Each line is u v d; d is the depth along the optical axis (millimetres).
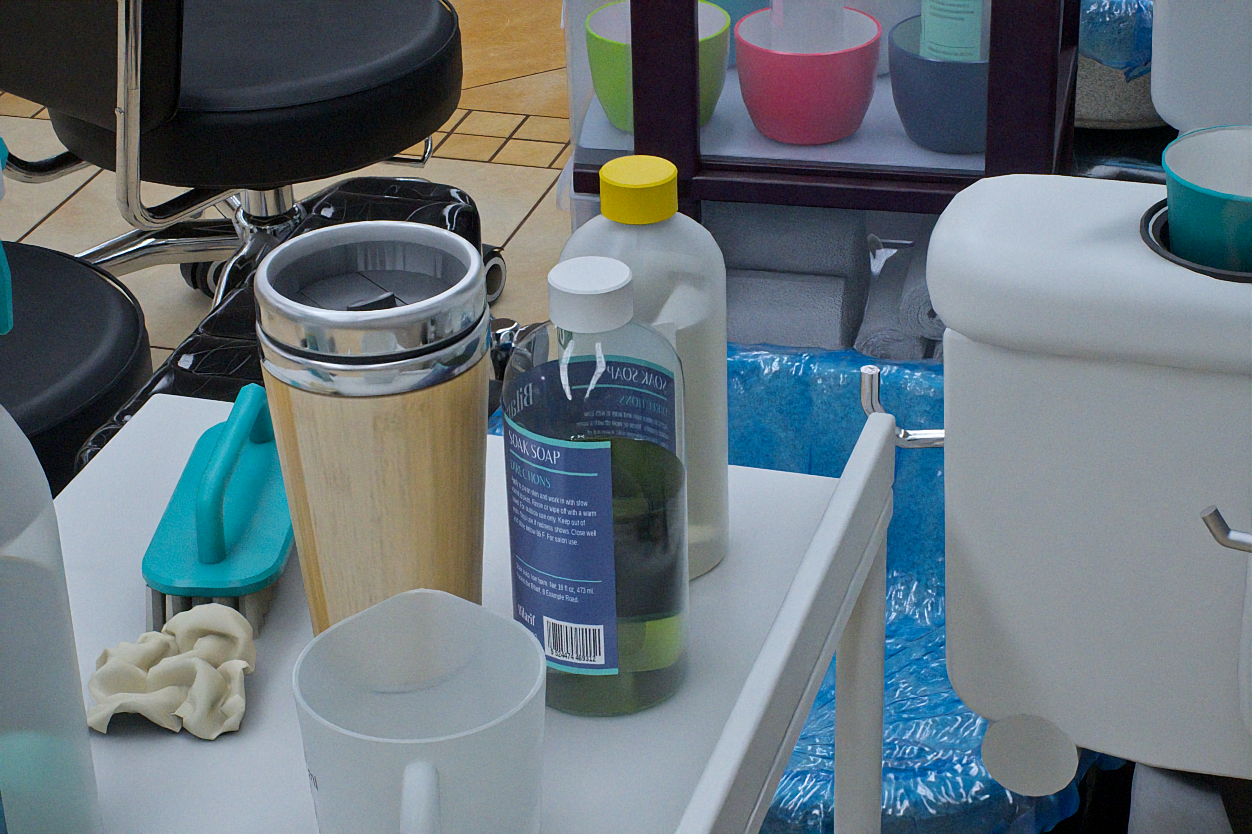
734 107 2112
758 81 2012
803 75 1992
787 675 1026
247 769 1028
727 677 1073
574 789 1011
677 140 1999
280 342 998
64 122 2462
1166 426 1154
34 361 1924
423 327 987
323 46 2453
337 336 983
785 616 1046
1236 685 1204
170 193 3155
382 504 1020
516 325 2061
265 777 1023
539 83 3425
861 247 2145
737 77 2167
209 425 1268
